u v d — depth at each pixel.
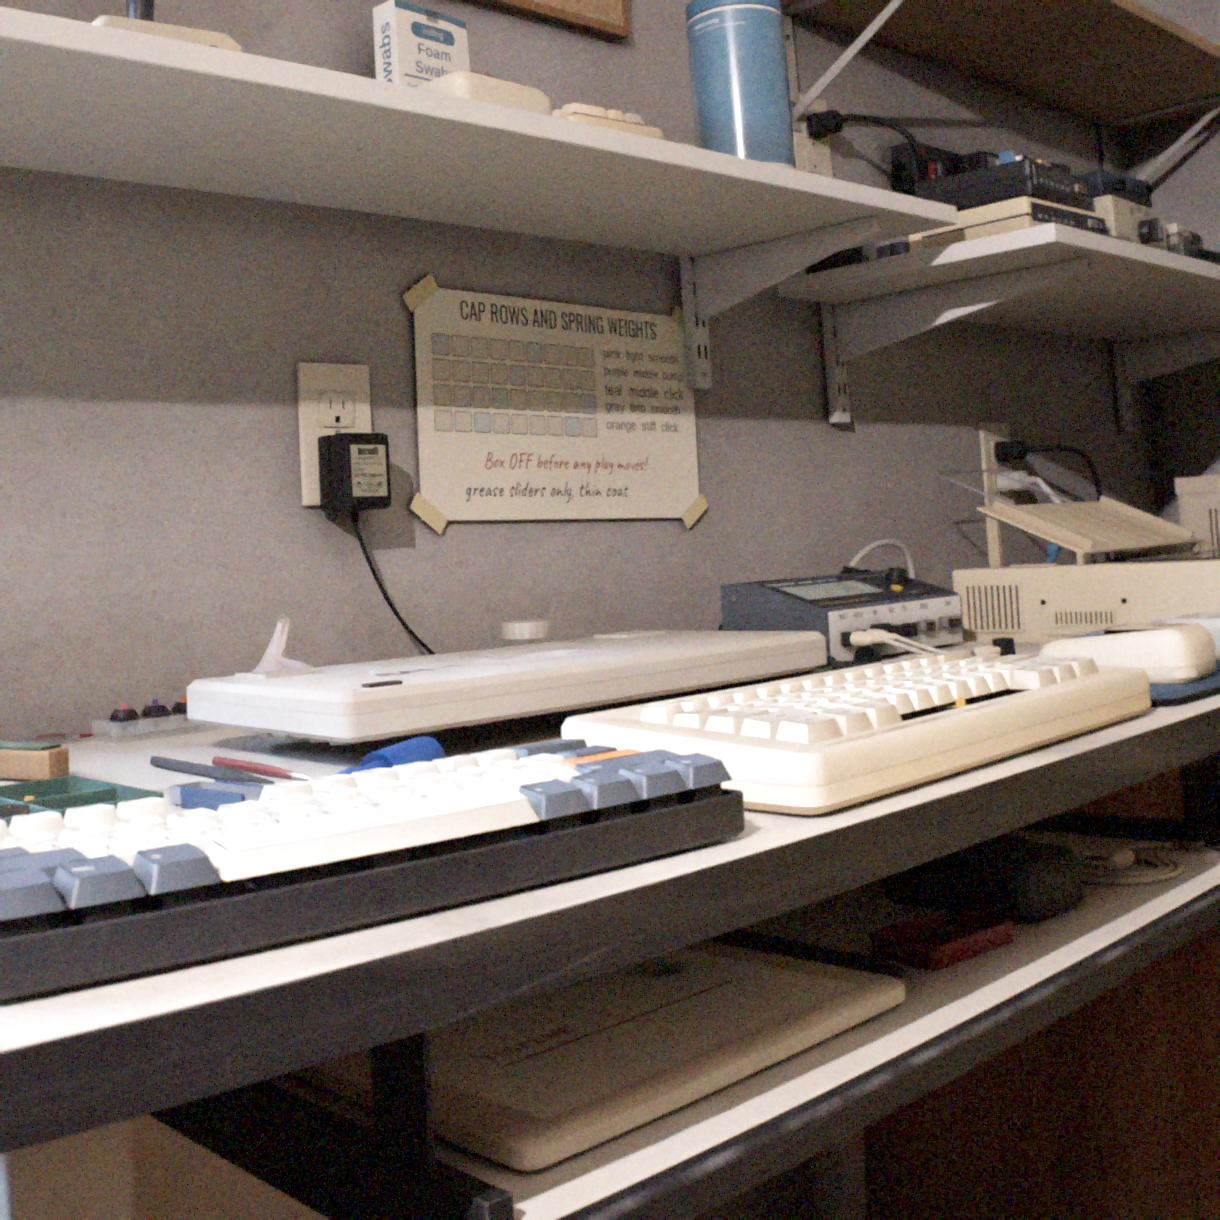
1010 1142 1.296
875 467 1.654
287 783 0.521
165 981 0.382
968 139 1.871
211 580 1.087
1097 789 0.672
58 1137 0.334
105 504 1.038
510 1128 0.505
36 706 0.989
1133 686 0.747
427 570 1.220
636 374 1.401
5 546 0.986
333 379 1.171
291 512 1.139
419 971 0.407
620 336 1.392
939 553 1.724
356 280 1.202
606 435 1.366
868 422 1.653
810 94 1.590
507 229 1.284
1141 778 0.704
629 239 1.351
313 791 0.514
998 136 1.926
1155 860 0.860
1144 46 1.772
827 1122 0.534
